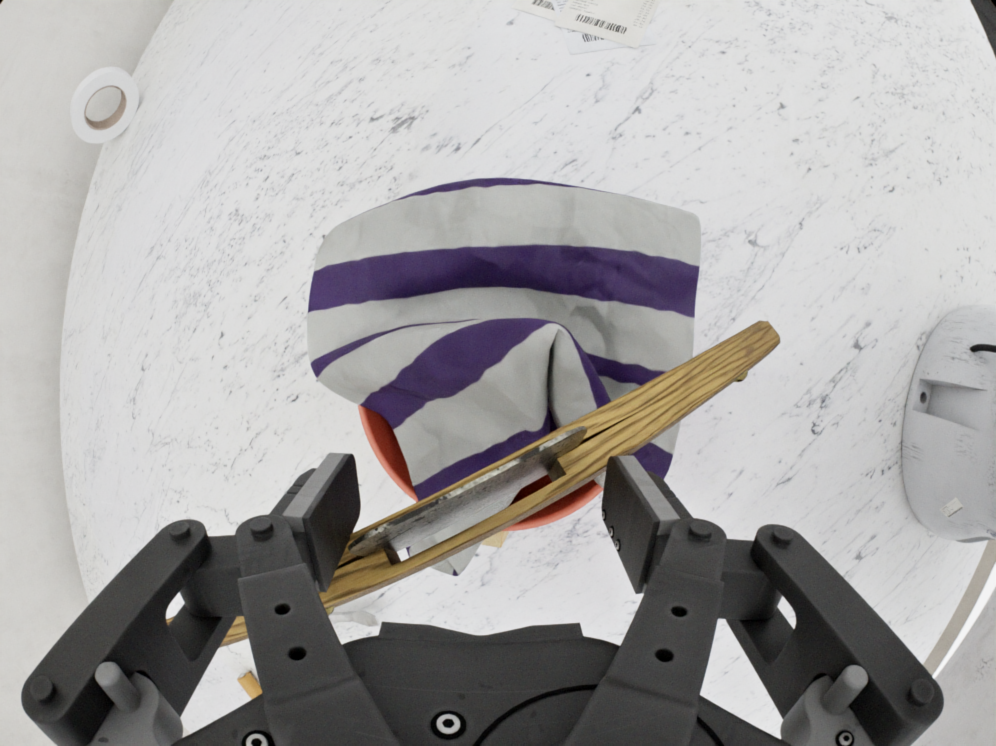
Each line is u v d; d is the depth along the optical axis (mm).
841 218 222
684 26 235
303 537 81
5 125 247
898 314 215
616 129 257
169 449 380
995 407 128
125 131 400
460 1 274
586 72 258
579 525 281
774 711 247
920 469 193
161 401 379
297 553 68
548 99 266
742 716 255
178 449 375
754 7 216
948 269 196
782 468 245
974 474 143
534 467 115
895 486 220
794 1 203
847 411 231
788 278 237
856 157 212
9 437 422
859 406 228
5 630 329
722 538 74
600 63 255
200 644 60
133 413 398
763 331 145
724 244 247
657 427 126
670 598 53
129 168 392
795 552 66
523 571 292
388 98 294
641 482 101
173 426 375
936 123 179
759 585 69
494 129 277
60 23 236
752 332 144
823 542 238
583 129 262
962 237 187
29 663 369
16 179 323
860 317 224
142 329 384
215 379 352
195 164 352
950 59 152
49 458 530
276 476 340
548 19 260
